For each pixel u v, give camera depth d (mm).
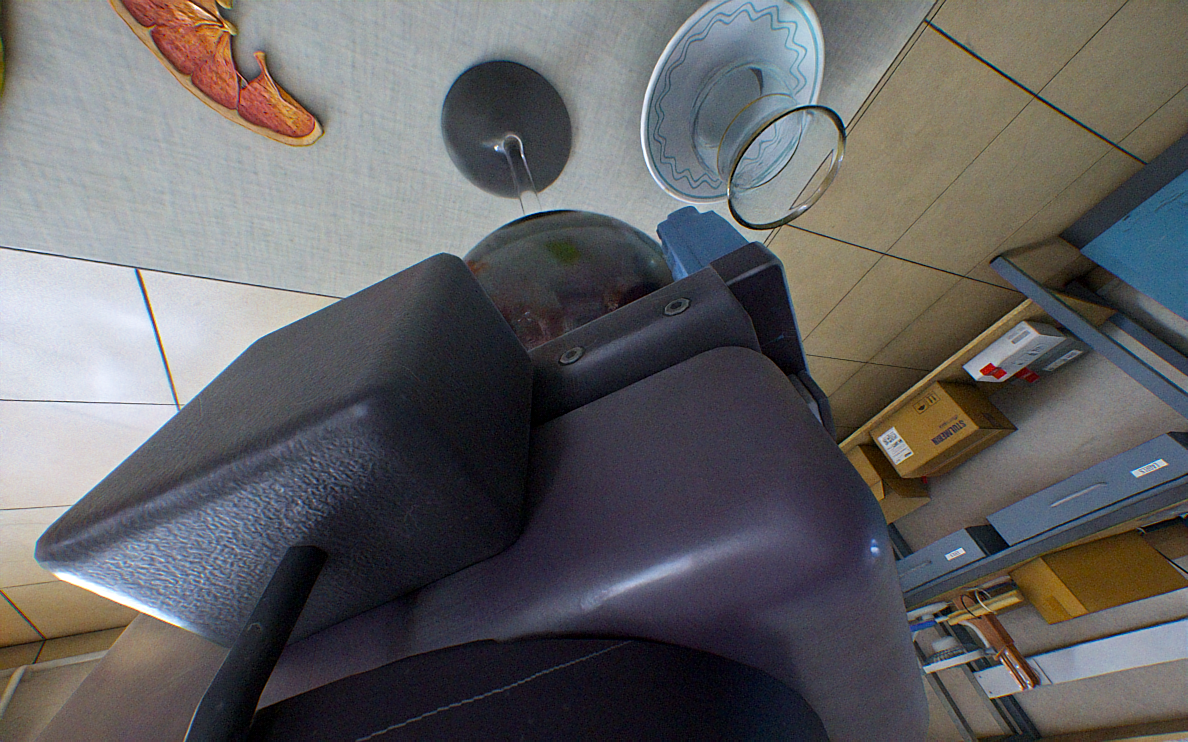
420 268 60
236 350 1205
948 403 1942
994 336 1828
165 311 1090
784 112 226
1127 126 1491
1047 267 1943
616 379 65
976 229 1644
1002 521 1734
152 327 1110
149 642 63
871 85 327
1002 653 1988
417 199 297
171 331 1128
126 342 1123
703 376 56
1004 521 1730
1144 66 1346
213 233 284
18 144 239
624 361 67
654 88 268
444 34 243
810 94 299
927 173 1394
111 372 1170
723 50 276
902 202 1451
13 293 998
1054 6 1144
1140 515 1441
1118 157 1580
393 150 274
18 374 1123
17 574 1621
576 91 276
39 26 214
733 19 262
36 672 1896
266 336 65
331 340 51
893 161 1326
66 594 1770
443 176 290
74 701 60
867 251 1570
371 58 242
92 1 211
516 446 54
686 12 264
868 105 1181
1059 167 1536
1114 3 1186
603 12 253
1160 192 1584
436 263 60
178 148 251
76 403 1210
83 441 1298
